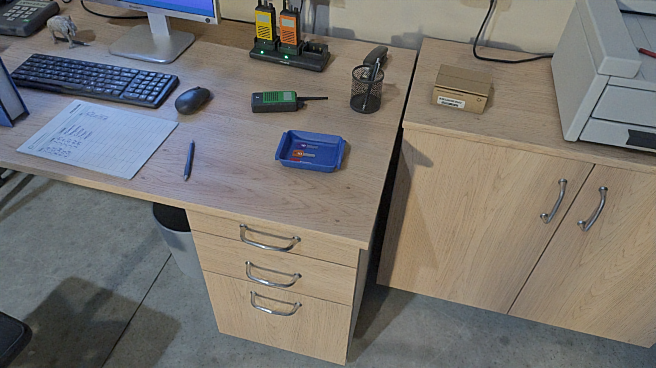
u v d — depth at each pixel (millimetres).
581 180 1140
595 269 1337
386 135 1170
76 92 1231
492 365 1530
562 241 1294
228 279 1272
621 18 1071
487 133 1123
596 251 1288
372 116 1223
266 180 1045
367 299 1685
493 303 1566
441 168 1224
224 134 1151
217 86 1294
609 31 1025
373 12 1442
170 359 1507
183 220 1767
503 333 1611
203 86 1291
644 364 1550
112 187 1024
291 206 994
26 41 1425
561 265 1360
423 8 1395
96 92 1231
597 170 1110
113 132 1137
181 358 1510
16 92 1133
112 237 1838
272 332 1426
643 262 1273
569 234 1270
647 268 1284
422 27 1436
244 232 1071
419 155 1213
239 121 1189
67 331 1561
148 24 1526
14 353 1058
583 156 1087
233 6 1547
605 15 1079
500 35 1393
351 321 1301
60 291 1664
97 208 1940
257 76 1335
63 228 1861
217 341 1555
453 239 1400
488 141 1125
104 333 1560
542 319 1559
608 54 954
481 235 1358
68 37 1379
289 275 1182
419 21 1425
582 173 1126
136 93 1229
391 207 1372
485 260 1428
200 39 1470
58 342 1533
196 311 1628
